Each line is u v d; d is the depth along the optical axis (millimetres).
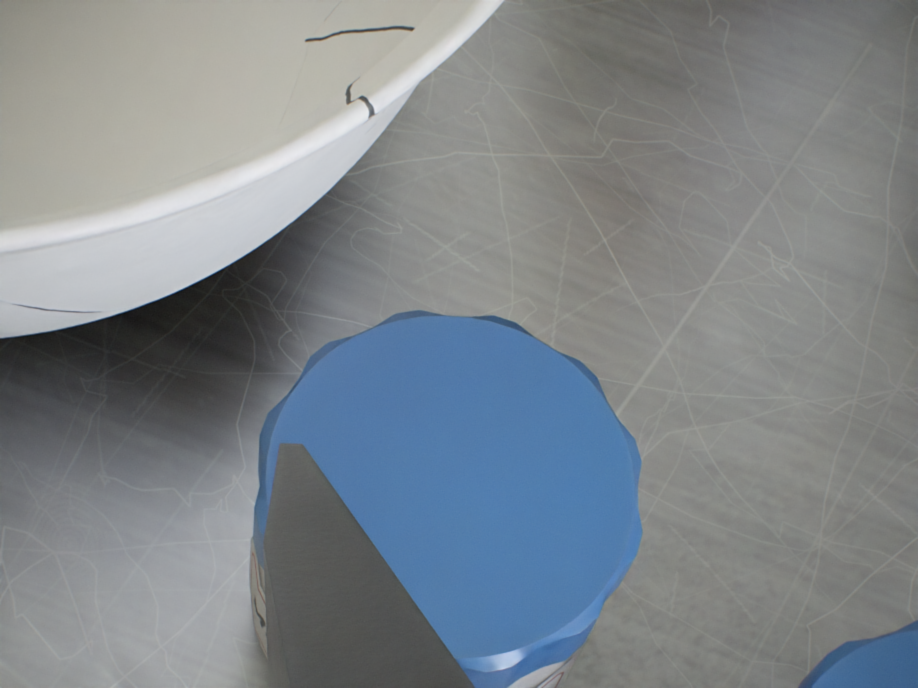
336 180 223
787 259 281
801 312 277
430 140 282
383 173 279
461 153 282
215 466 258
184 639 248
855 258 282
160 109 266
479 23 187
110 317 265
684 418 268
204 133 262
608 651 253
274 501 116
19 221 178
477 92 286
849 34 298
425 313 224
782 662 255
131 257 198
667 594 257
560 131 285
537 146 284
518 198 280
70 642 246
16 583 248
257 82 264
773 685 254
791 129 290
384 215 276
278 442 215
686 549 260
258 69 265
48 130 264
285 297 269
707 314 275
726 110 290
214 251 211
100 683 244
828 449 269
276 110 258
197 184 176
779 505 265
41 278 195
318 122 183
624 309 274
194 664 246
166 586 250
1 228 176
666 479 264
